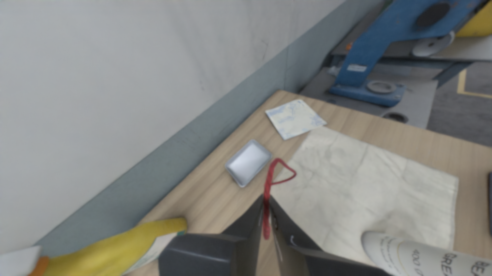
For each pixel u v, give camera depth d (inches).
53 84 5.74
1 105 5.10
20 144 5.88
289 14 15.27
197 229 11.13
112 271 6.85
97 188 9.21
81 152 7.59
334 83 25.17
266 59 16.31
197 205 12.48
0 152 5.61
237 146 15.92
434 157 10.03
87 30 5.70
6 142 5.59
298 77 27.84
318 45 27.17
